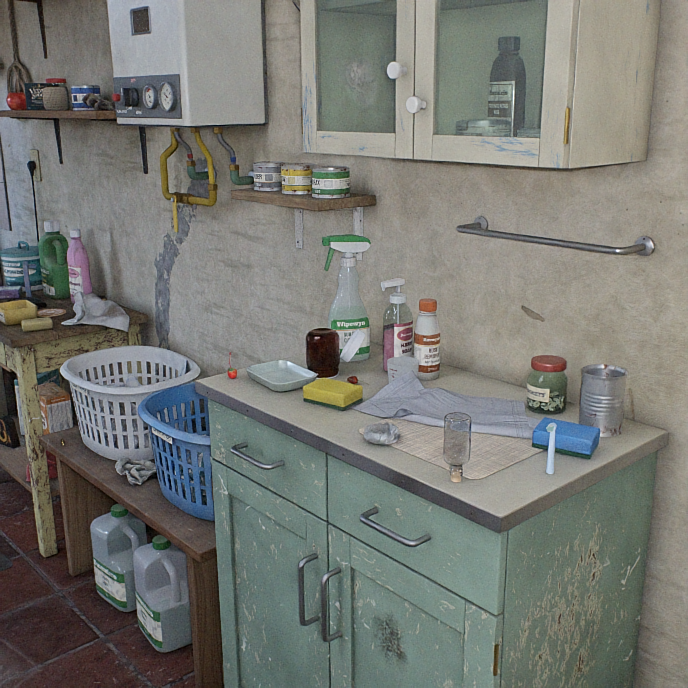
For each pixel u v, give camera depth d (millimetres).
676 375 1385
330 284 2024
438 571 1264
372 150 1486
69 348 2618
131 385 2455
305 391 1546
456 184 1664
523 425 1396
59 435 2528
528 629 1257
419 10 1343
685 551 1436
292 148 2033
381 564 1367
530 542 1209
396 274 1843
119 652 2240
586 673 1418
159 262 2649
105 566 2412
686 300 1347
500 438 1376
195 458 1942
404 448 1340
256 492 1621
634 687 1573
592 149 1241
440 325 1772
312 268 2065
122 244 2819
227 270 2358
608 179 1410
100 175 2844
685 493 1415
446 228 1706
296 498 1519
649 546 1488
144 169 2596
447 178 1678
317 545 1497
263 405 1541
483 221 1622
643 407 1444
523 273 1581
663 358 1397
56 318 2698
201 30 1906
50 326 2560
